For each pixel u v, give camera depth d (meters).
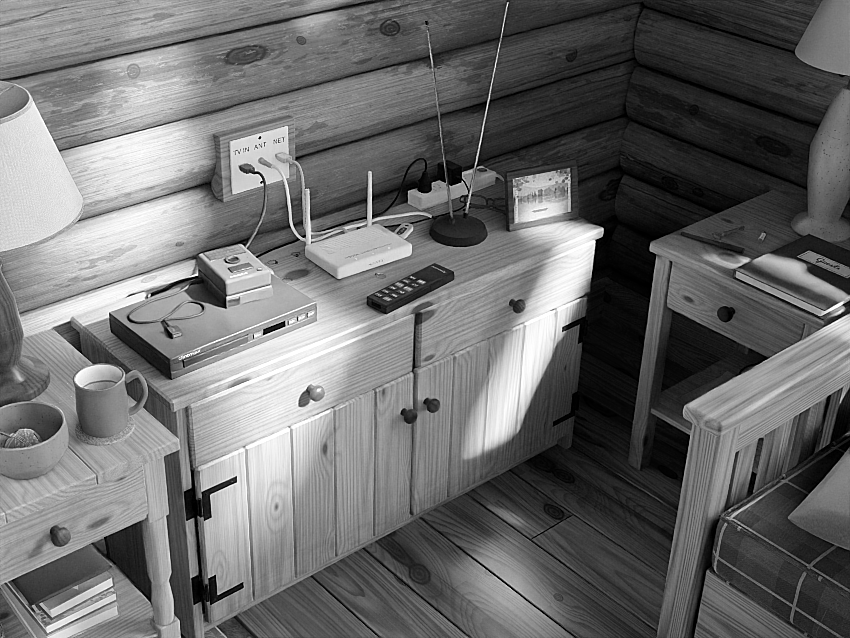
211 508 2.271
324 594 2.574
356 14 2.573
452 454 2.695
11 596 2.248
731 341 3.224
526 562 2.675
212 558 2.327
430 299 2.448
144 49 2.305
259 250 2.654
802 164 2.901
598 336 3.501
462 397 2.637
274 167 2.472
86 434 2.015
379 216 2.760
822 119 2.840
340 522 2.535
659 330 2.768
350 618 2.516
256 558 2.409
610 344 3.465
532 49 2.957
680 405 2.890
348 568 2.644
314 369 2.303
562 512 2.824
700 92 3.087
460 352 2.575
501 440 2.797
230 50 2.394
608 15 3.116
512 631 2.495
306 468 2.399
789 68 2.863
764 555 2.081
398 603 2.556
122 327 2.247
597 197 3.350
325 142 2.646
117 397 1.981
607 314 3.533
